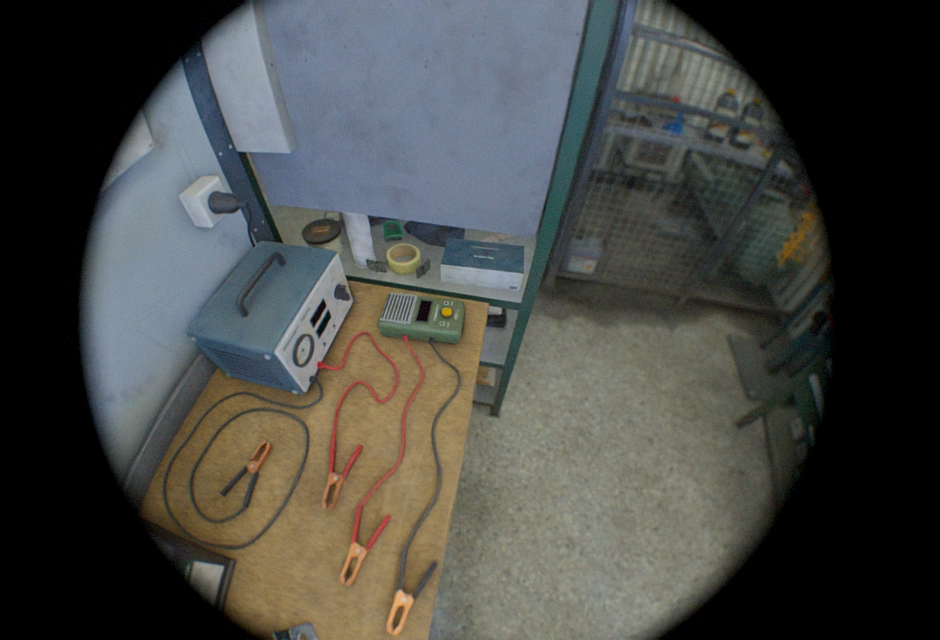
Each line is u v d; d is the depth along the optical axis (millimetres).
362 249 933
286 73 556
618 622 1015
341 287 699
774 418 1345
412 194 719
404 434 621
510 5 429
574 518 1261
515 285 926
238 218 717
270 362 559
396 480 573
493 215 721
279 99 582
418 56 508
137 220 476
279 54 529
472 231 1115
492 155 619
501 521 1254
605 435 1483
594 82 484
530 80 507
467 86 532
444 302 771
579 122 537
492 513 1273
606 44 439
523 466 1392
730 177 1997
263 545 492
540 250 762
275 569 471
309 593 454
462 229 1080
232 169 666
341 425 633
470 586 1108
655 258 2296
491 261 917
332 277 687
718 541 1172
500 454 1423
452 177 670
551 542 1205
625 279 2145
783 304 1797
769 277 1686
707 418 1532
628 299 2031
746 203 1407
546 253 765
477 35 470
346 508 540
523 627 1022
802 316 1782
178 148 523
